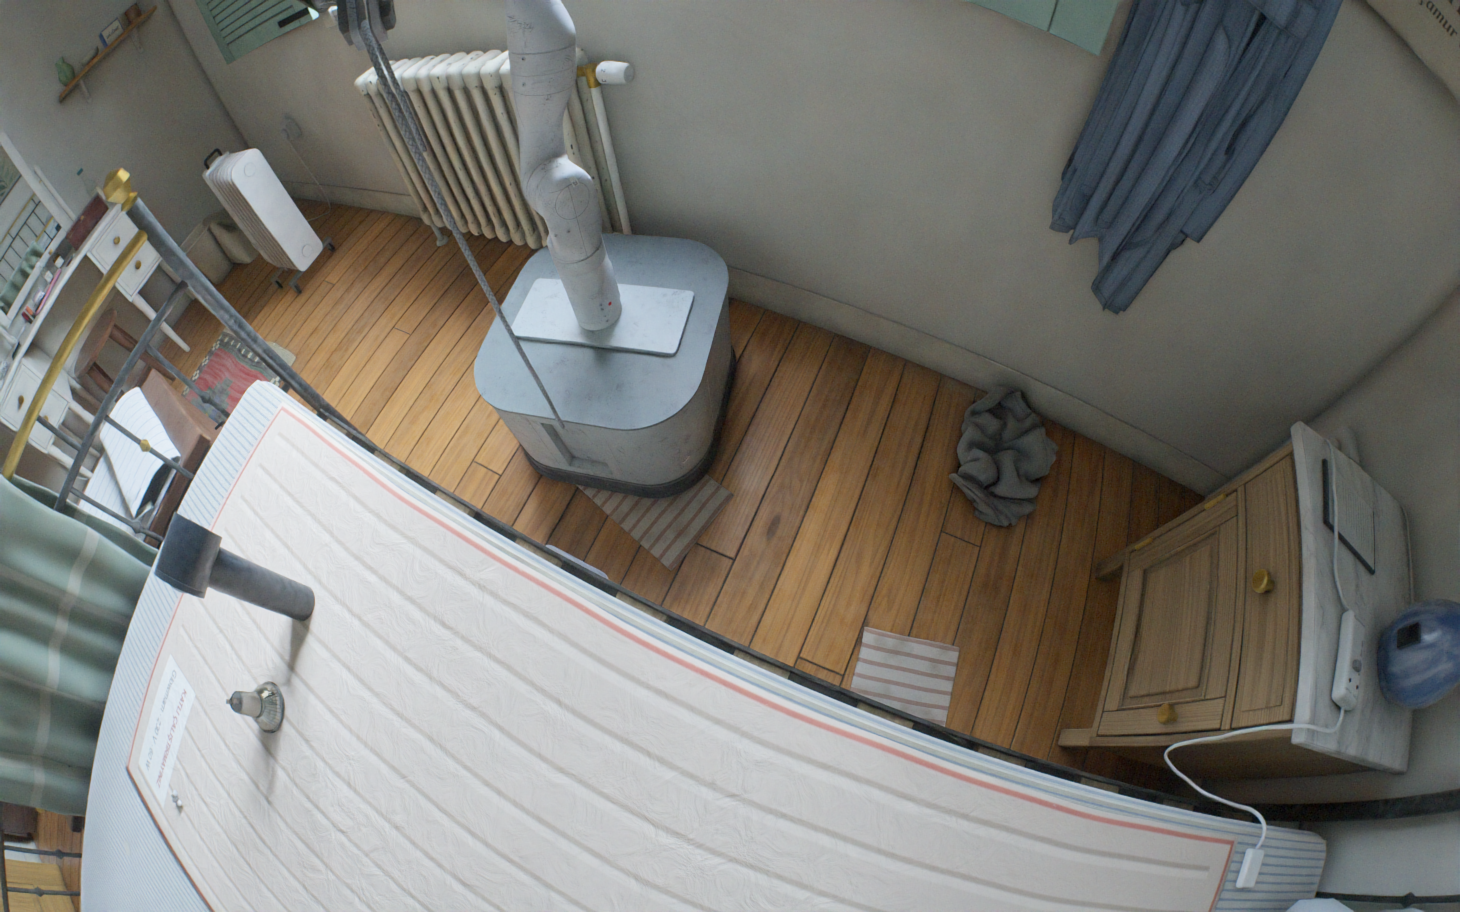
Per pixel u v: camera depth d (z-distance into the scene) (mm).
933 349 1205
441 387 1294
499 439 1217
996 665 960
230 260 1677
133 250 384
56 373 303
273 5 750
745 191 1055
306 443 587
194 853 327
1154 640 710
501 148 1025
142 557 535
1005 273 931
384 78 181
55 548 325
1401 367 430
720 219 1157
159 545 632
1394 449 440
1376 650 316
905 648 986
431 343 1364
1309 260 500
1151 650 707
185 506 554
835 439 1194
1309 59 246
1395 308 404
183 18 843
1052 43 526
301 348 1405
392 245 1588
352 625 484
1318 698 314
